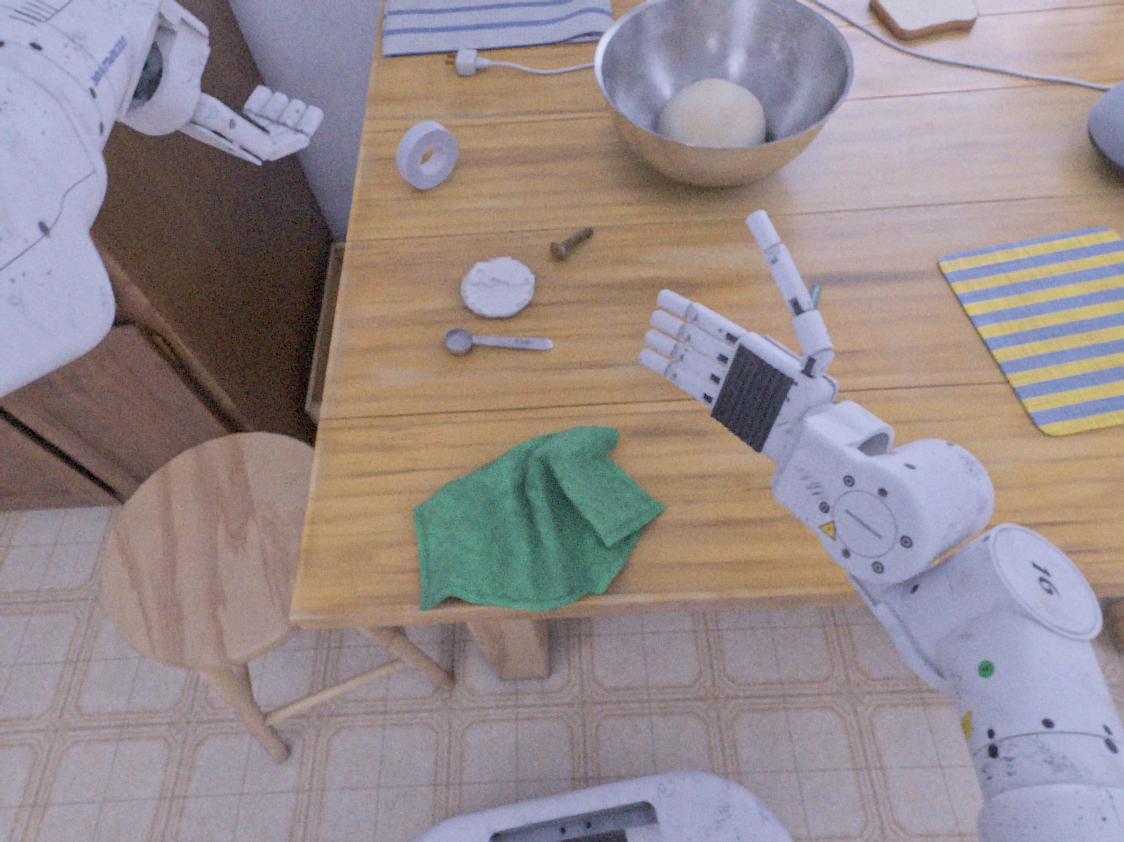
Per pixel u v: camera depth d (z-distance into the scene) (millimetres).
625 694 1313
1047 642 422
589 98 944
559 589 611
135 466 1292
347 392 735
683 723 1285
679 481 668
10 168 303
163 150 994
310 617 623
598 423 703
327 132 1443
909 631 493
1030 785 383
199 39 570
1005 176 838
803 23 834
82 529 1529
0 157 306
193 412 1131
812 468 508
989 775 405
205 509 963
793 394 561
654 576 625
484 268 790
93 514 1545
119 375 1051
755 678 1316
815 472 506
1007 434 676
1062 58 933
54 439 1188
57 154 353
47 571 1487
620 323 762
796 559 627
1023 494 646
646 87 894
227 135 624
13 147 325
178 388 1073
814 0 1018
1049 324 731
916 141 874
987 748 411
